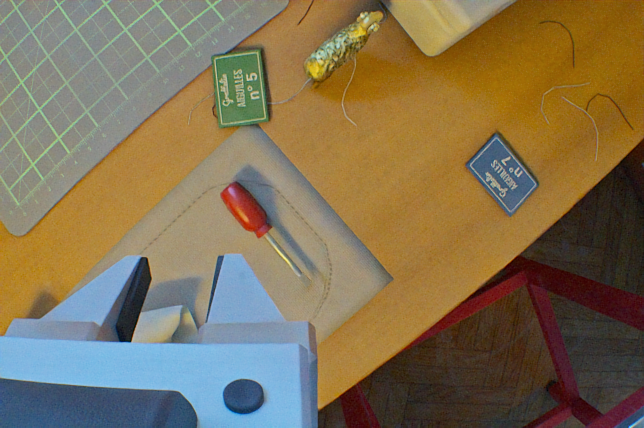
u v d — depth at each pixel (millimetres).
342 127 313
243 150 308
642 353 1143
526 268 950
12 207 300
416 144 316
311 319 319
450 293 326
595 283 730
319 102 311
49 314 109
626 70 322
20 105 295
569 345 1123
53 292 309
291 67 308
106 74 298
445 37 260
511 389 1121
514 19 314
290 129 311
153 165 307
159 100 302
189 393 74
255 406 71
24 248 305
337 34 280
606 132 324
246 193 300
